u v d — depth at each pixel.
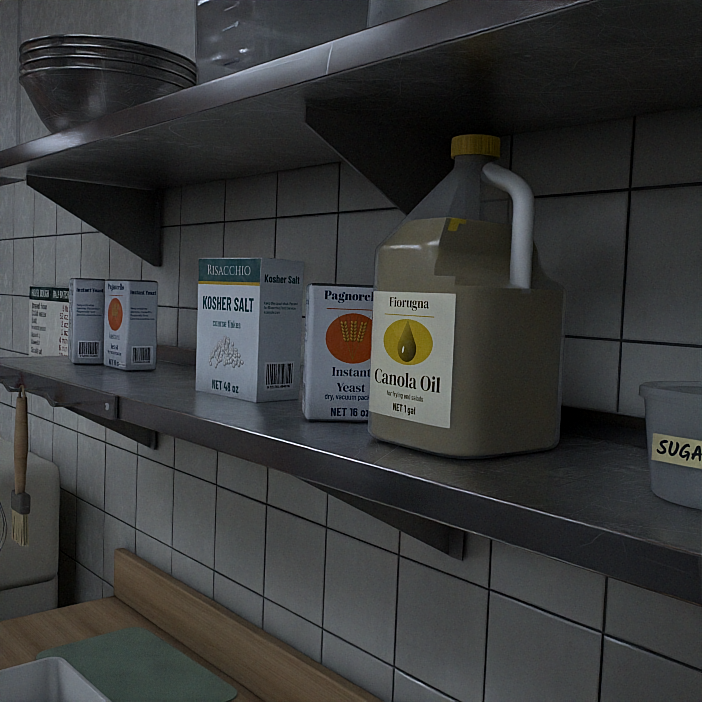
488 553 0.968
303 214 1.235
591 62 0.636
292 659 1.223
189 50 1.488
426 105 0.798
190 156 1.160
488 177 0.738
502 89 0.727
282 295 1.023
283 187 1.272
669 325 0.792
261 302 1.002
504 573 0.949
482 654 0.976
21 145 1.291
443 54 0.630
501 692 0.954
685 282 0.779
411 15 0.630
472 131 0.913
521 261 0.710
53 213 1.997
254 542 1.343
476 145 0.741
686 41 0.577
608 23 0.546
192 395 1.055
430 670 1.042
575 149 0.870
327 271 1.192
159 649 1.447
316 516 1.218
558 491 0.596
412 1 1.053
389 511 0.932
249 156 1.141
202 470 1.469
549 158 0.896
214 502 1.438
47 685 1.227
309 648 1.234
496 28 0.568
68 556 1.954
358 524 1.145
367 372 0.879
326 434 0.800
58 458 1.989
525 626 0.927
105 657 1.408
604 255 0.846
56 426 1.997
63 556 1.972
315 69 0.721
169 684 1.321
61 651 1.424
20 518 1.200
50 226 2.013
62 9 1.940
